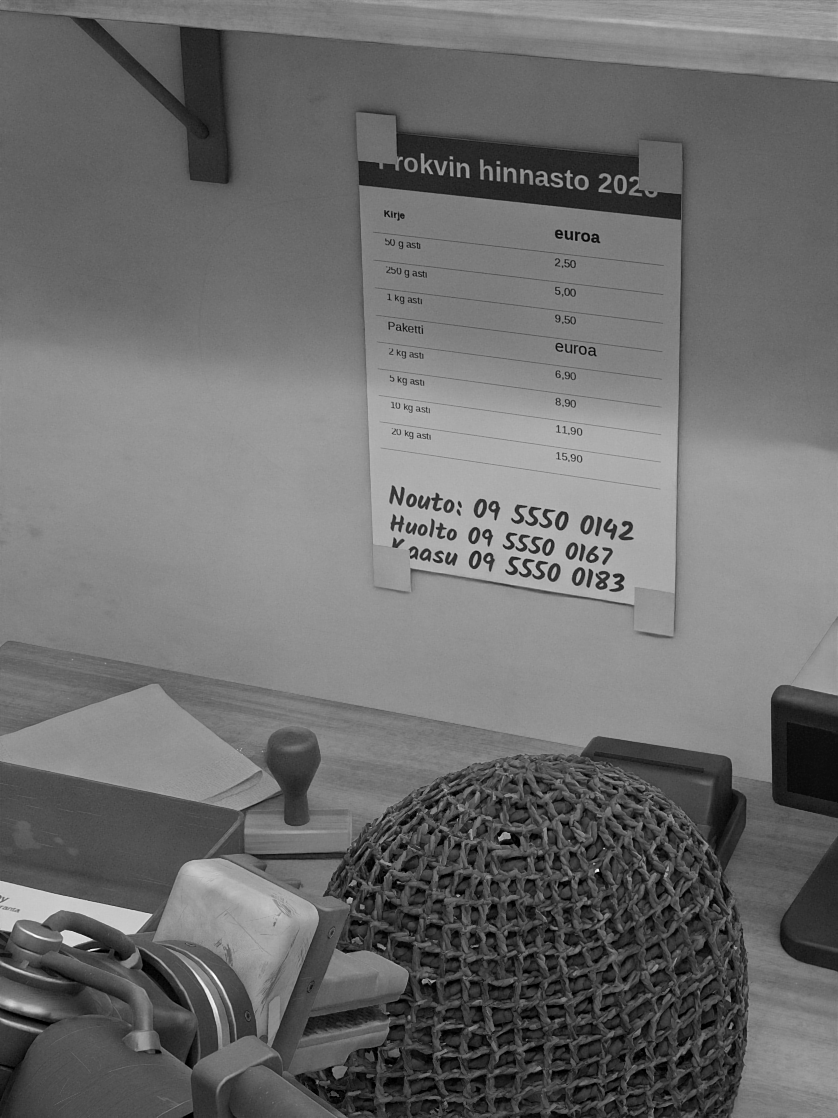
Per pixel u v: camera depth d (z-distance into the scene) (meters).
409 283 1.499
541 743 1.528
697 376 1.455
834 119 1.362
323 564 1.609
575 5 1.151
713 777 1.388
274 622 1.643
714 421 1.462
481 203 1.459
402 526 1.570
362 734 1.543
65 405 1.636
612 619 1.543
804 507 1.463
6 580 1.715
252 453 1.595
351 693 1.642
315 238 1.515
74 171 1.561
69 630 1.711
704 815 1.384
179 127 1.519
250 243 1.533
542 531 1.533
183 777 1.493
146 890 1.389
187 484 1.624
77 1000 0.782
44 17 1.524
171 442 1.616
